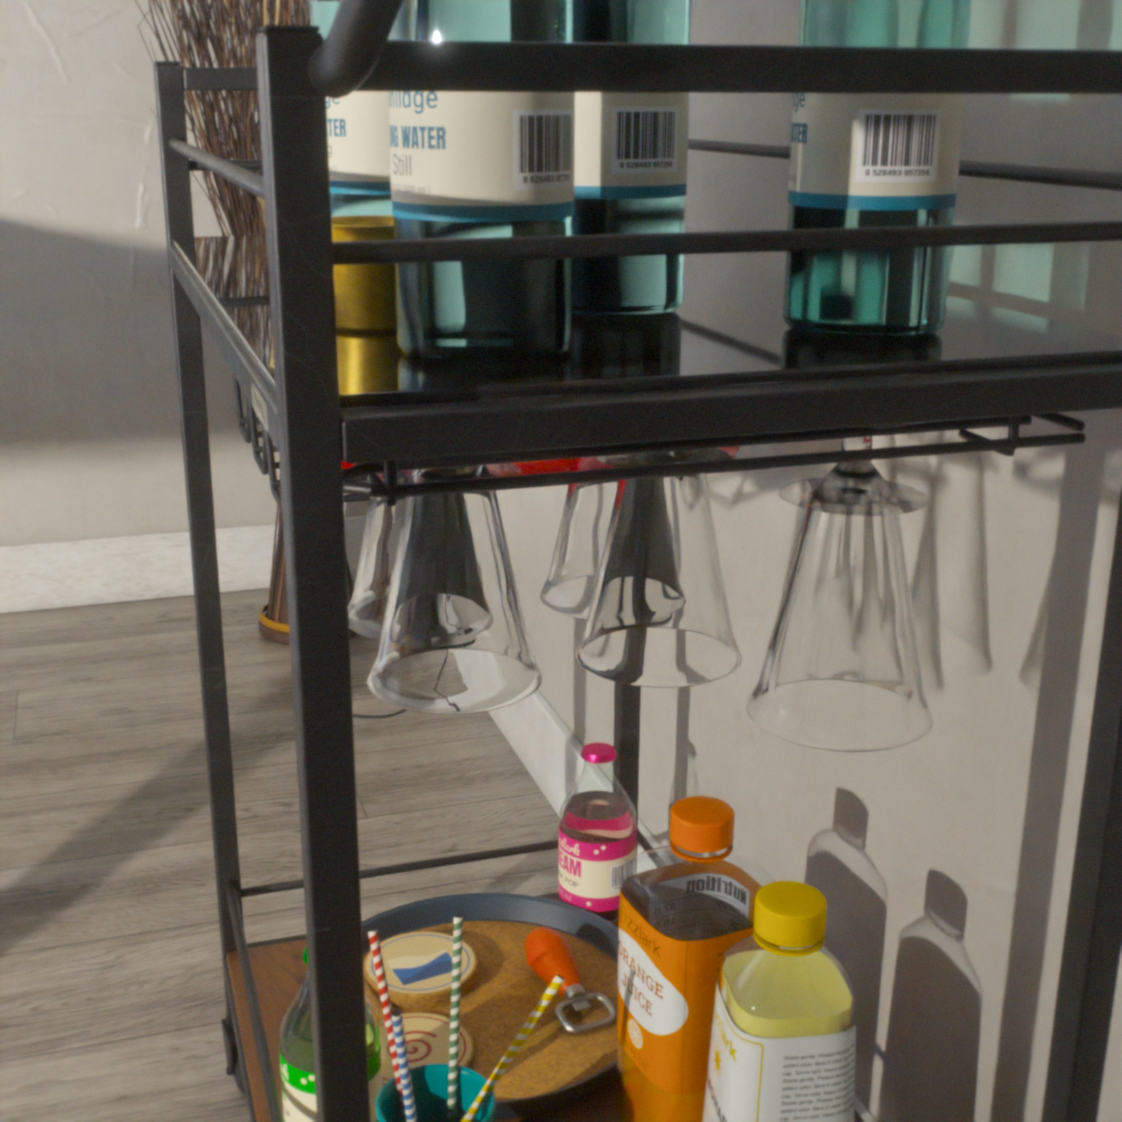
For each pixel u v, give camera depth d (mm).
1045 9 781
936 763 957
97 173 2316
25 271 2326
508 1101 1030
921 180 609
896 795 1011
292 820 1767
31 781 1864
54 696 2125
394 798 1822
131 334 2404
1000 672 878
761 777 1225
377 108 680
